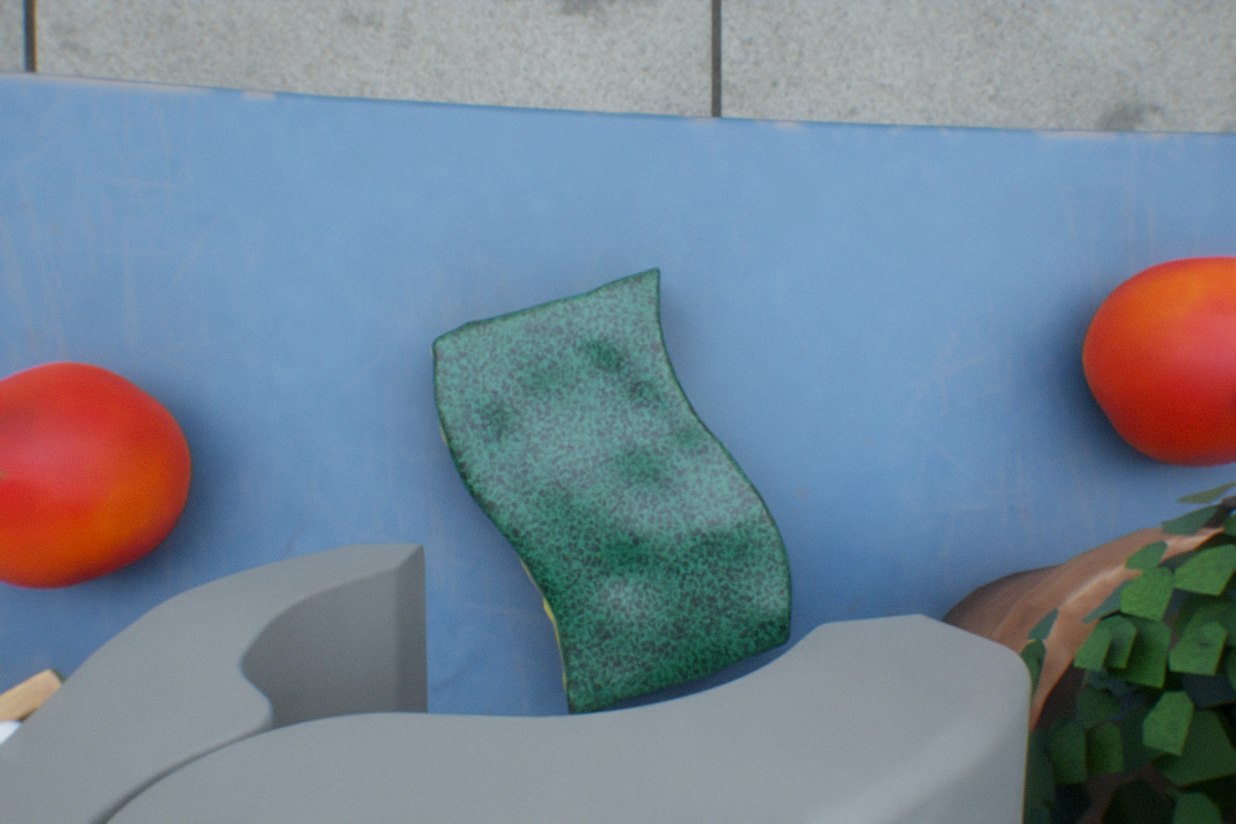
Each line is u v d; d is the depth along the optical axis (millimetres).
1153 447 326
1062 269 355
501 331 319
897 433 350
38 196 340
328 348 342
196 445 338
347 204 344
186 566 336
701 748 117
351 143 345
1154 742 169
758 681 132
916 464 350
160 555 336
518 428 318
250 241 342
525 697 340
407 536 340
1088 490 352
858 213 353
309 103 345
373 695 174
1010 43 1130
